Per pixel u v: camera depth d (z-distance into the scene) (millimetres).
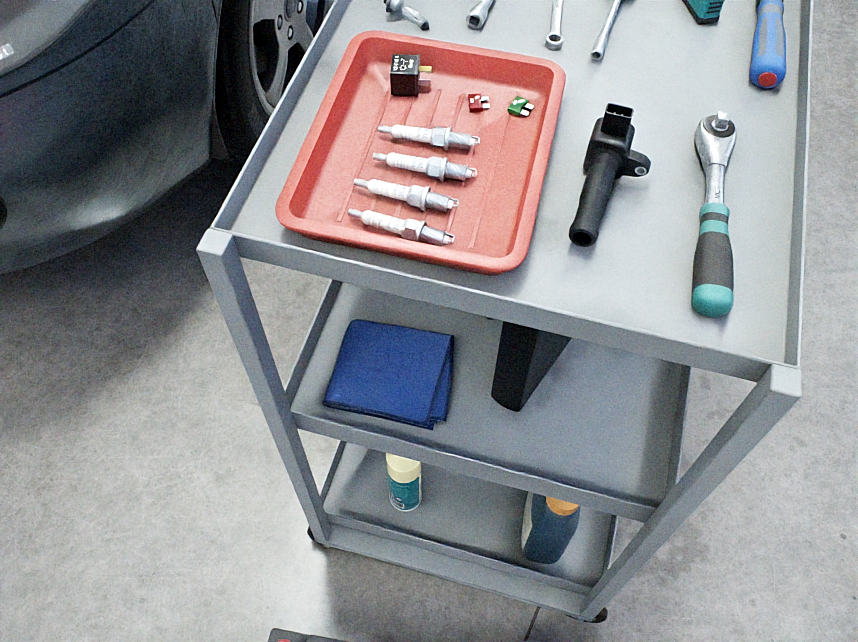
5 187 1063
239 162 1622
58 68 1026
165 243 1702
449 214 644
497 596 1318
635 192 662
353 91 714
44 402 1502
